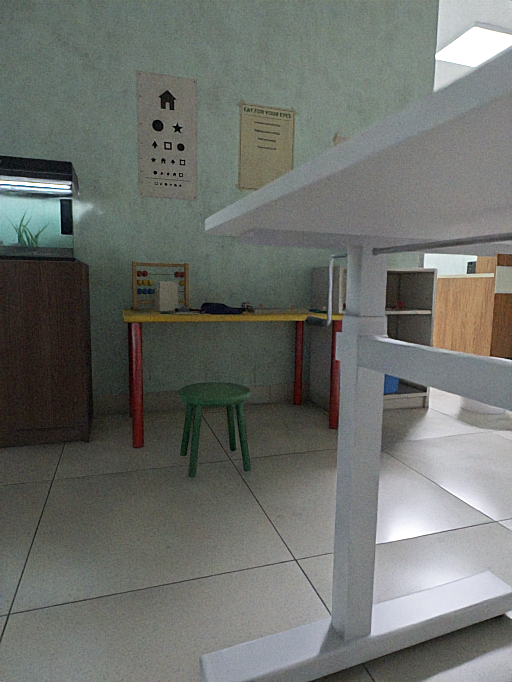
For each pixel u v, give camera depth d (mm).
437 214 442
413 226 531
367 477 686
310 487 1367
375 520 702
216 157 2115
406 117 221
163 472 1462
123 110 1966
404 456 1629
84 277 1712
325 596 886
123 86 1954
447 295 3767
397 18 2312
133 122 1985
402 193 347
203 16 2020
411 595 819
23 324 1589
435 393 2615
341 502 706
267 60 2133
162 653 744
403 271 2218
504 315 3352
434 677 705
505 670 720
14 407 1613
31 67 1840
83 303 1649
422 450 1692
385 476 1454
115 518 1171
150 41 1966
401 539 1093
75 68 1889
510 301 3353
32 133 1870
